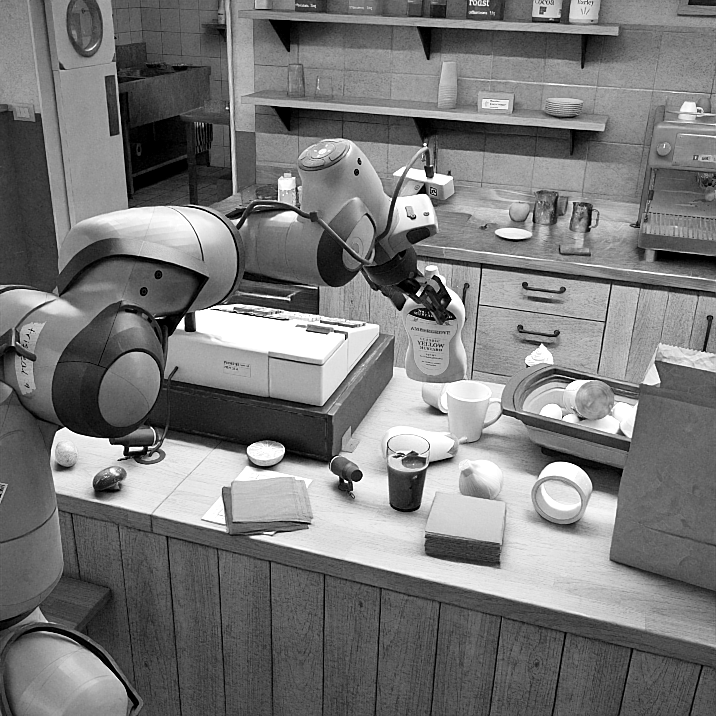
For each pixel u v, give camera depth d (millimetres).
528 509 1506
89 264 755
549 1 2986
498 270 2979
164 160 7525
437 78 3370
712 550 1292
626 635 1250
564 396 1732
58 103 4065
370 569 1356
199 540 1452
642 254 2969
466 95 3359
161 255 785
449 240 3065
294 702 1574
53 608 1558
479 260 2964
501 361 3107
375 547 1396
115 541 1563
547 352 1841
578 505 1480
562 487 1573
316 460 1637
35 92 3993
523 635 1346
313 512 1481
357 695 1515
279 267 1065
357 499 1521
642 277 2807
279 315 1818
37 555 759
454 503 1449
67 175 4205
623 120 3210
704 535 1289
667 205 3026
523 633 1345
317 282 1053
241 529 1417
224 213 3322
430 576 1333
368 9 3203
